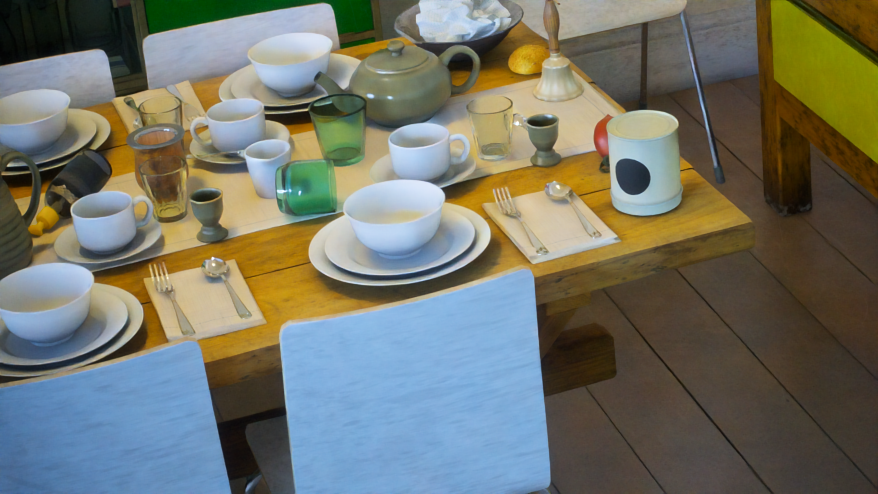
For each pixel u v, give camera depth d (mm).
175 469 2704
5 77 3527
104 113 3495
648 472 3760
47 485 2645
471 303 2700
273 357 2752
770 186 4631
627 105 5229
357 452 2767
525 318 2757
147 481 2696
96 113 3430
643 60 5044
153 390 2623
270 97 3461
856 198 4671
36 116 3390
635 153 2945
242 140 3243
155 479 2699
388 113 3292
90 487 2668
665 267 2929
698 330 4202
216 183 3205
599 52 5173
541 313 3012
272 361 2753
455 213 2984
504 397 2811
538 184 3114
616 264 2897
